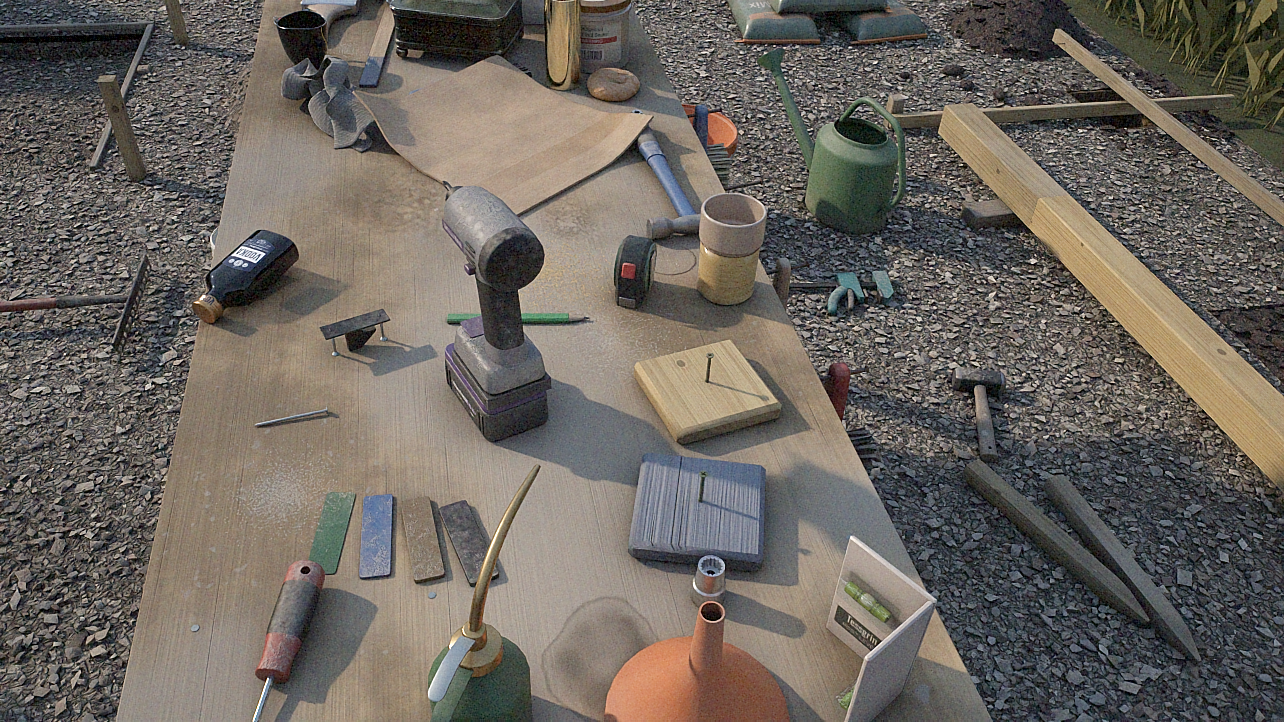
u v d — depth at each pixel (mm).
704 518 966
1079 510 2061
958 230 2937
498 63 1713
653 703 782
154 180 2938
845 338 2523
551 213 1412
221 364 1138
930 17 4173
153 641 864
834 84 3639
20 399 2220
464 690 727
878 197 2817
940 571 1976
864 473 1055
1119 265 2566
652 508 972
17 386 2244
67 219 2759
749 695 788
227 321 1197
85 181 2912
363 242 1335
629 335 1212
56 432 2151
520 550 956
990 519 2089
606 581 933
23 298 2492
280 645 837
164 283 2563
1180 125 3259
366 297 1245
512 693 757
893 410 2327
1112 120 3805
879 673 775
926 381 2410
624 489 1022
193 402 1089
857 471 1057
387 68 1740
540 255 931
